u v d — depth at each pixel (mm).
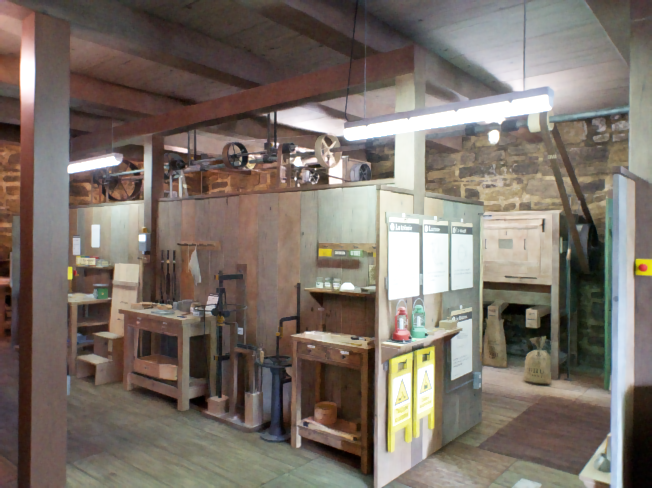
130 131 5917
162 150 5747
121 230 6172
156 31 3683
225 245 4915
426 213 3671
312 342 3725
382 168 8531
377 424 3205
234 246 4830
